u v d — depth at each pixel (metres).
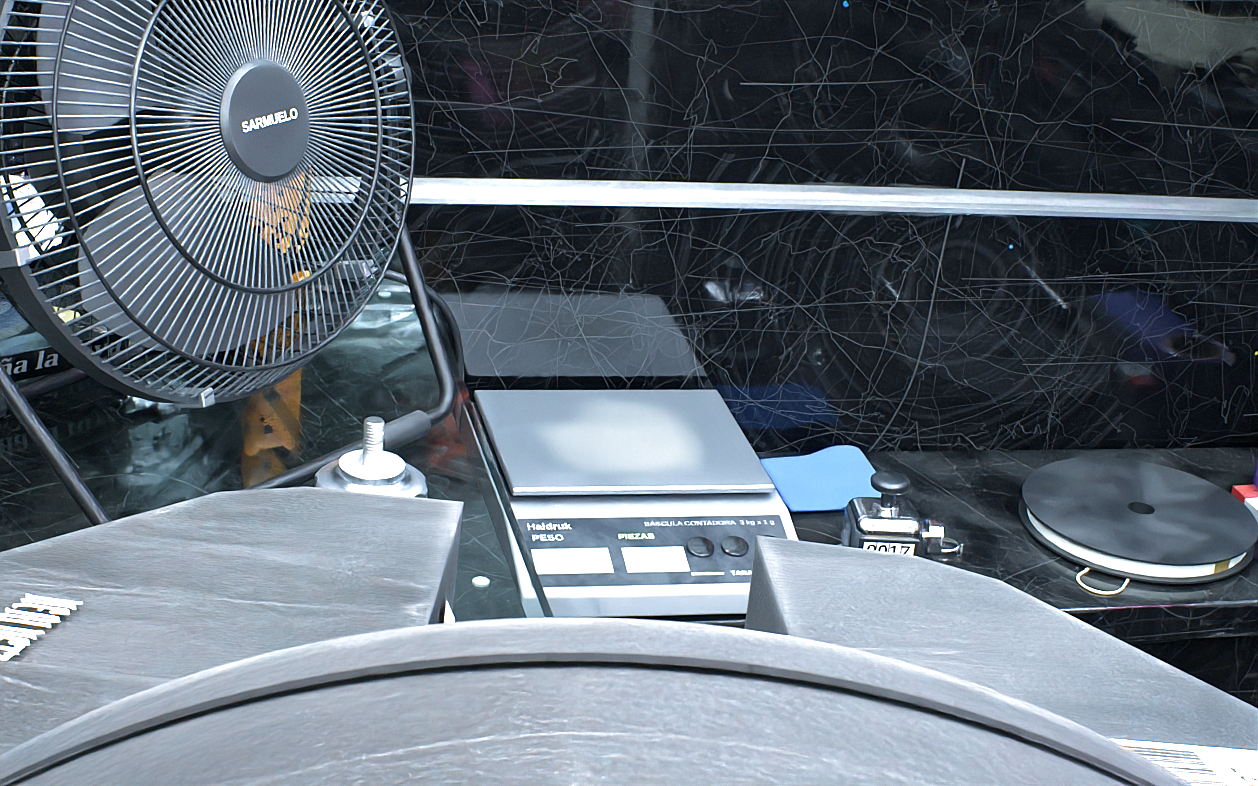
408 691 0.050
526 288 1.495
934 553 1.419
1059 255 1.570
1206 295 1.608
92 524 1.053
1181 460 1.630
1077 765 0.052
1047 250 1.566
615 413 1.491
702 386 1.551
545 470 1.407
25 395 1.193
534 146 1.457
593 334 1.518
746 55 1.462
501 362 1.512
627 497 1.408
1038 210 1.552
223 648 0.110
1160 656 1.463
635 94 1.457
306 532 0.138
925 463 1.585
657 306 1.520
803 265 1.531
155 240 1.112
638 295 1.514
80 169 1.019
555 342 1.515
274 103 1.093
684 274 1.515
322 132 1.123
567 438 1.451
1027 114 1.521
